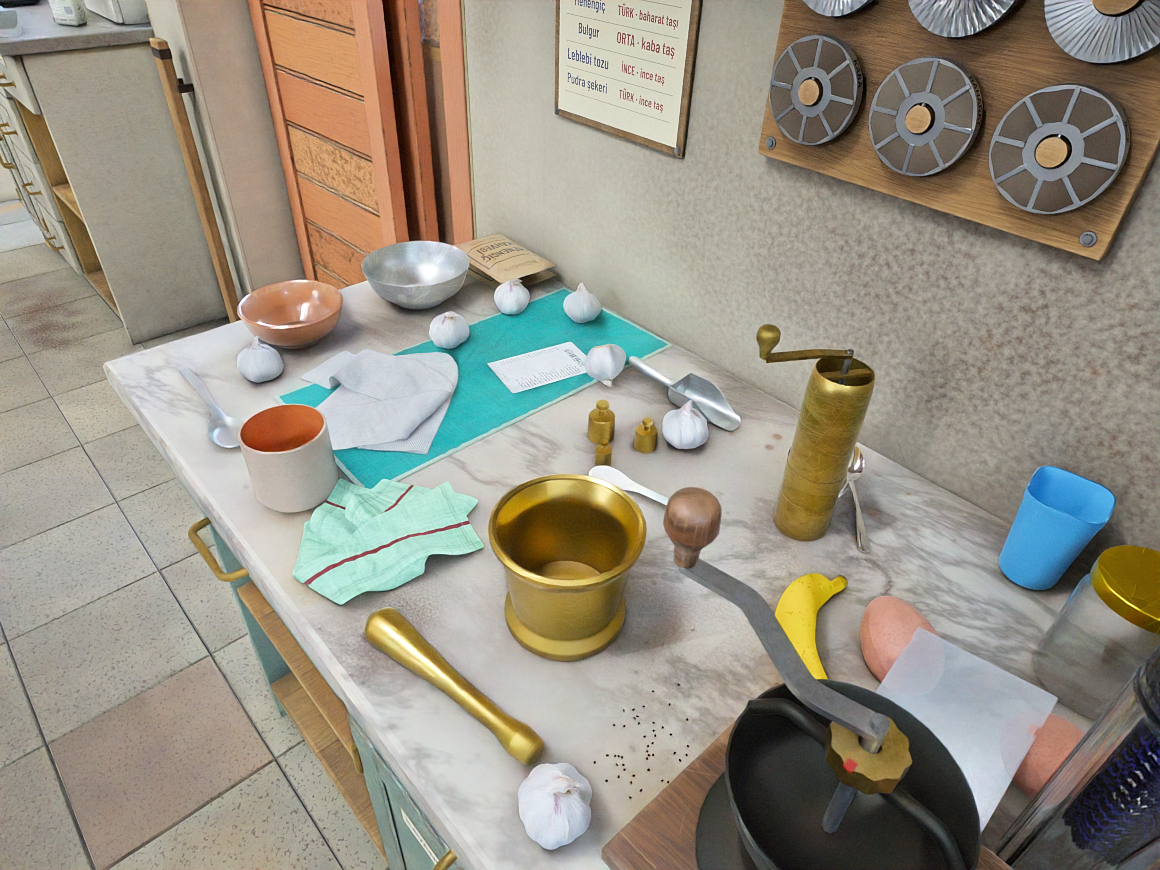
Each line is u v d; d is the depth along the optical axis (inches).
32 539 69.84
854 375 25.10
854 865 14.48
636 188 37.96
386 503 29.12
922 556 28.28
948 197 26.27
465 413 34.38
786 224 32.29
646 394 36.18
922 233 28.09
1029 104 22.70
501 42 41.11
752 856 13.71
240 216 87.74
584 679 23.58
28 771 52.61
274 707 57.14
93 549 69.12
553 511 25.17
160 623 62.87
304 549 27.13
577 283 44.52
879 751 12.90
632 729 22.29
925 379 30.34
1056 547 25.40
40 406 86.01
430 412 33.75
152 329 97.55
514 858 19.32
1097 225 23.30
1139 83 21.20
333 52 70.76
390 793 31.13
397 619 23.72
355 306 42.11
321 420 29.10
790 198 31.65
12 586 65.43
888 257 29.45
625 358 36.37
